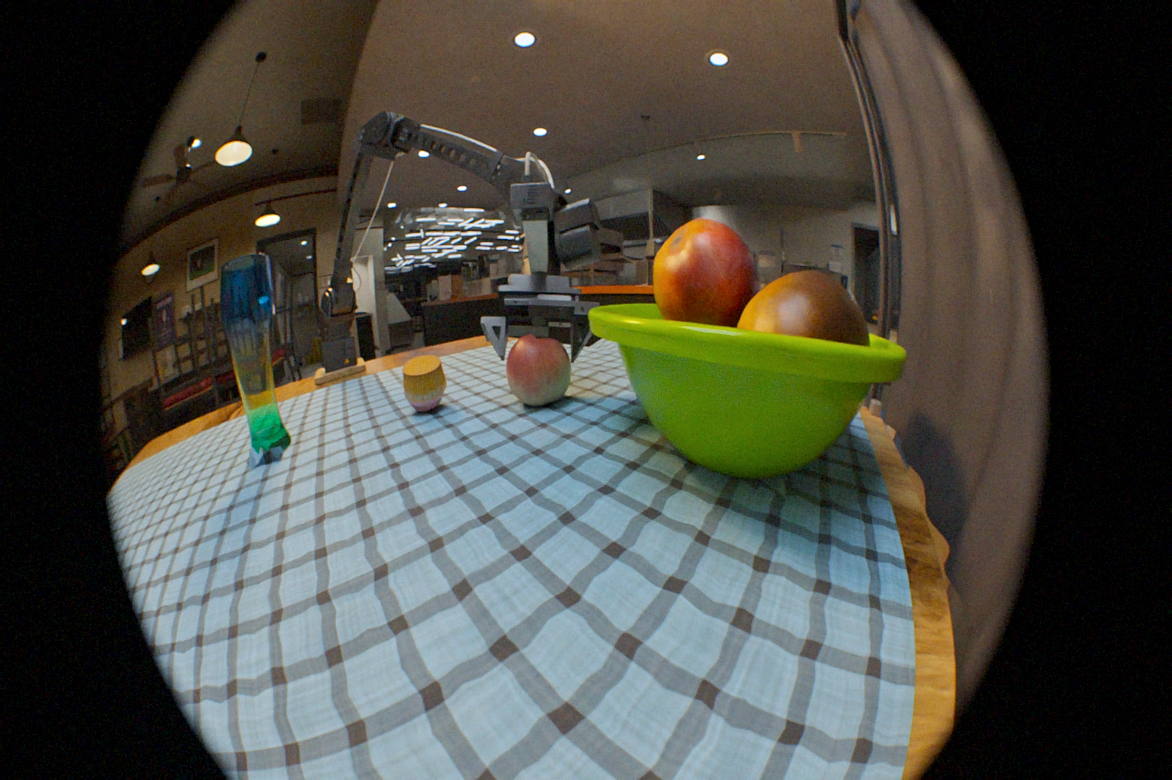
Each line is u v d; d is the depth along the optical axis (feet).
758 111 4.851
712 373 0.492
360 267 21.366
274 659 0.176
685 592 0.401
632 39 3.477
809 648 0.245
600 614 0.382
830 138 4.465
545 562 0.482
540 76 4.711
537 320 1.203
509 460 0.811
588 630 0.358
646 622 0.362
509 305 1.196
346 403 1.292
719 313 0.751
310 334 19.780
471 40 3.215
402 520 0.556
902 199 0.513
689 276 0.759
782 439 0.478
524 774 0.172
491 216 24.860
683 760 0.174
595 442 0.898
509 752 0.196
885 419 0.817
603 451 0.845
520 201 0.839
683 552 0.480
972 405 0.189
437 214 21.276
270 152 4.635
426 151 1.269
